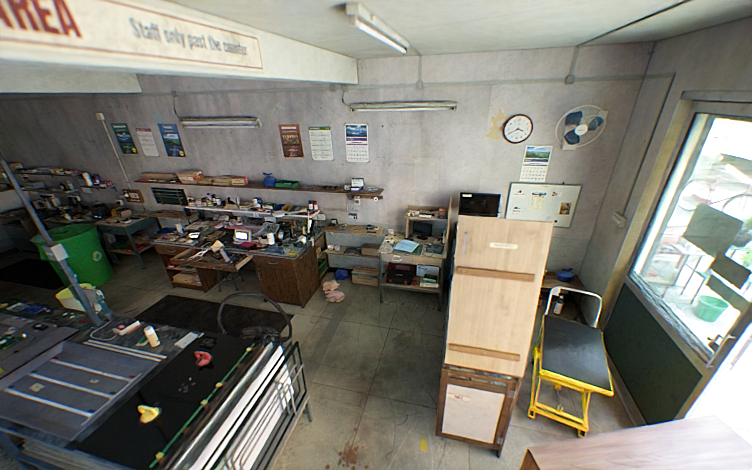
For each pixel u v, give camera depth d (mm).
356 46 2493
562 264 3789
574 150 3201
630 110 2932
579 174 3290
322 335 3527
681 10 1611
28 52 844
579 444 1670
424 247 3732
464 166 3556
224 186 4292
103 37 1003
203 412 1839
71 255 4242
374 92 3440
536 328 3538
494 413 2097
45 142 5088
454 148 3494
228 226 4461
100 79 3697
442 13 1530
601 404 2668
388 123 3554
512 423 2536
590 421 2534
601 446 1658
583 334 2572
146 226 5040
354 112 3595
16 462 2362
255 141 4095
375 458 2320
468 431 2251
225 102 3951
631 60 2767
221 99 3946
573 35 2274
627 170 2930
